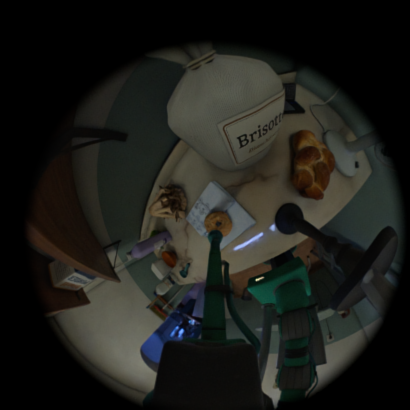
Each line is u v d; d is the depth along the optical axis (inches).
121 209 9.77
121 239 14.92
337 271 10.65
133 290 26.02
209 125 2.25
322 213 5.54
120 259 20.36
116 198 7.48
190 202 12.64
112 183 5.37
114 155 3.11
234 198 9.97
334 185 3.40
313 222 6.50
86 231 3.43
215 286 2.57
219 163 6.30
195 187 11.48
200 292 73.00
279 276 11.01
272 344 13.31
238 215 10.04
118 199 7.94
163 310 30.55
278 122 1.98
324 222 5.62
